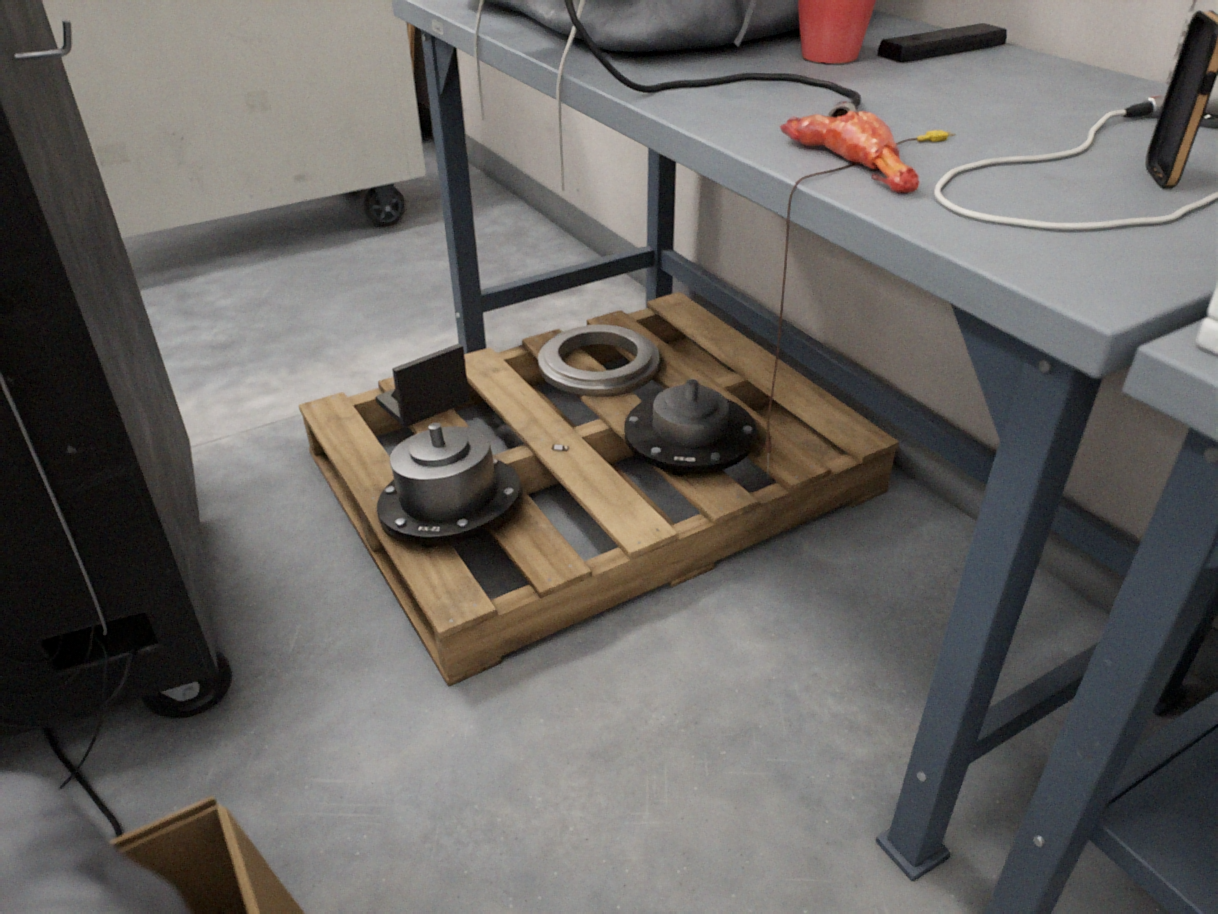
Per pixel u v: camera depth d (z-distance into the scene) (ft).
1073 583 5.453
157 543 3.873
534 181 9.889
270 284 8.728
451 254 6.690
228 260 9.150
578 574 5.026
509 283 7.091
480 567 5.670
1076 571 5.408
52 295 3.205
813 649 5.128
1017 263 2.676
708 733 4.698
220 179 8.513
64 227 3.381
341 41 8.452
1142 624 2.684
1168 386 2.270
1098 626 5.243
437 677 4.999
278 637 5.238
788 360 7.104
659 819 4.323
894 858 4.131
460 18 5.203
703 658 5.085
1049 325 2.501
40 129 3.421
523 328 8.016
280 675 5.022
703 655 5.102
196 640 4.215
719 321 7.235
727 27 4.367
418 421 6.176
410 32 10.960
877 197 3.079
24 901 1.267
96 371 3.400
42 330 3.253
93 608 3.921
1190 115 2.944
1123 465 4.945
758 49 4.605
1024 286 2.562
